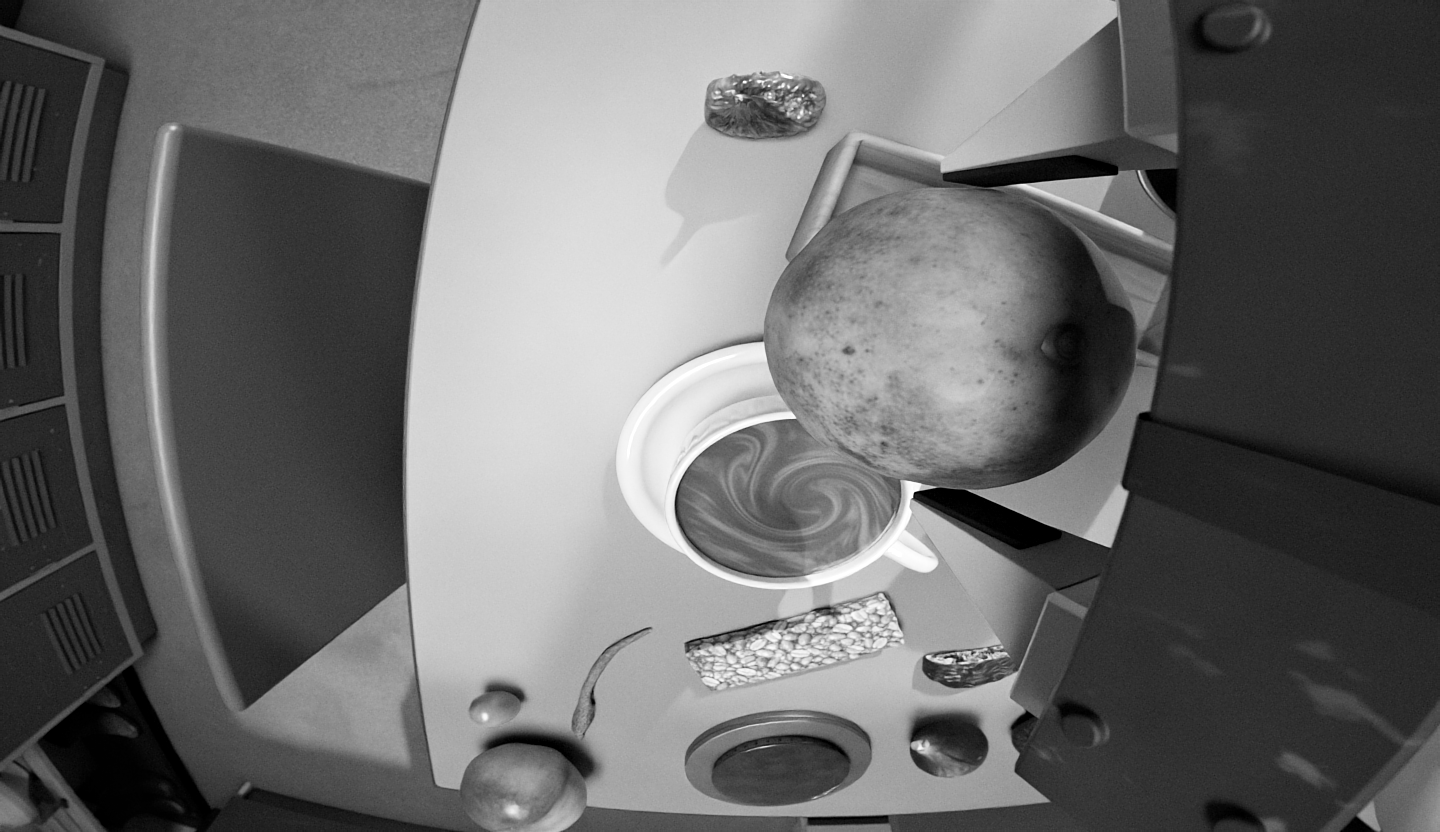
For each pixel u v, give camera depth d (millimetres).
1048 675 87
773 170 272
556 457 309
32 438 793
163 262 211
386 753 1304
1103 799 58
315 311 320
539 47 248
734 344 296
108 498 1028
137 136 848
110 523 1034
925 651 358
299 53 833
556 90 256
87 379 941
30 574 780
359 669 1212
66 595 869
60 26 744
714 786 363
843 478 243
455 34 846
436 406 299
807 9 247
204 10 782
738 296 289
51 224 746
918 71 258
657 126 263
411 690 1233
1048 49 255
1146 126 64
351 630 1177
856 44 254
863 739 366
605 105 259
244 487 287
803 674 359
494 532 321
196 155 208
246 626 292
